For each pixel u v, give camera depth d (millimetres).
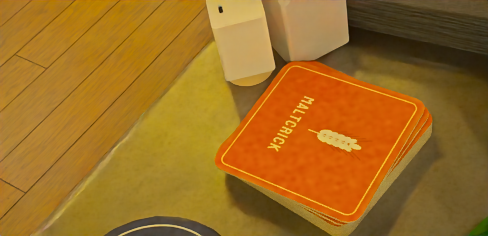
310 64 468
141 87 2005
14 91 2076
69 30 2215
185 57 2056
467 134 428
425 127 422
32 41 2208
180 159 450
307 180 407
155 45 2110
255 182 412
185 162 448
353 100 440
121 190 442
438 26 467
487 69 458
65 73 2092
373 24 496
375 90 442
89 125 1942
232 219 415
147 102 1964
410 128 419
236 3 452
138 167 451
